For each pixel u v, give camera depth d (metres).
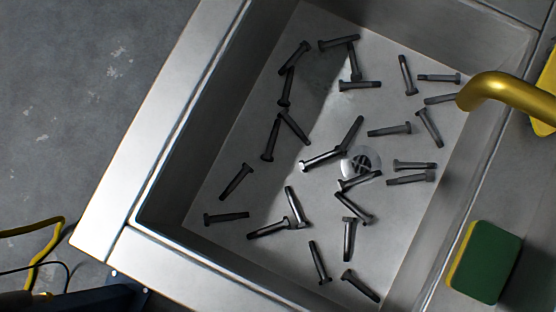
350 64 0.922
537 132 0.655
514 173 0.680
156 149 0.685
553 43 0.709
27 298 0.906
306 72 0.937
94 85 1.610
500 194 0.676
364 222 0.879
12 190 1.559
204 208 0.901
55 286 1.514
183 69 0.702
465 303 0.655
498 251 0.633
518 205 0.674
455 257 0.659
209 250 0.747
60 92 1.607
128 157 0.683
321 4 0.941
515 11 0.716
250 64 0.850
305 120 0.925
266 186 0.907
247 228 0.896
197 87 0.701
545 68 0.667
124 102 1.602
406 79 0.922
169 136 0.688
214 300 0.655
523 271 0.620
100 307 1.264
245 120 0.925
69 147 1.580
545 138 0.688
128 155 0.683
